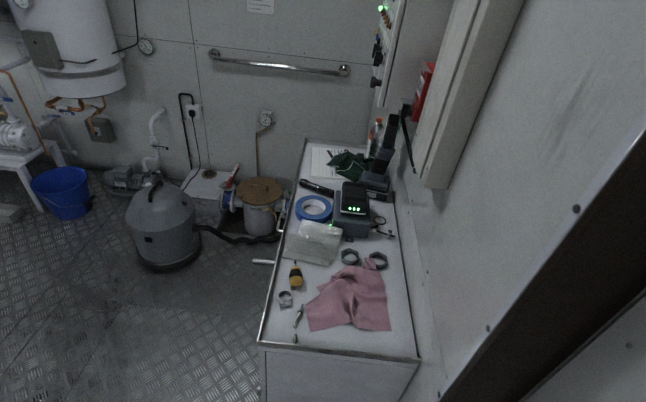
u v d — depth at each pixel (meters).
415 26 0.817
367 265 0.903
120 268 1.947
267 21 1.913
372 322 0.802
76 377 1.478
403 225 1.021
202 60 2.072
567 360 0.467
